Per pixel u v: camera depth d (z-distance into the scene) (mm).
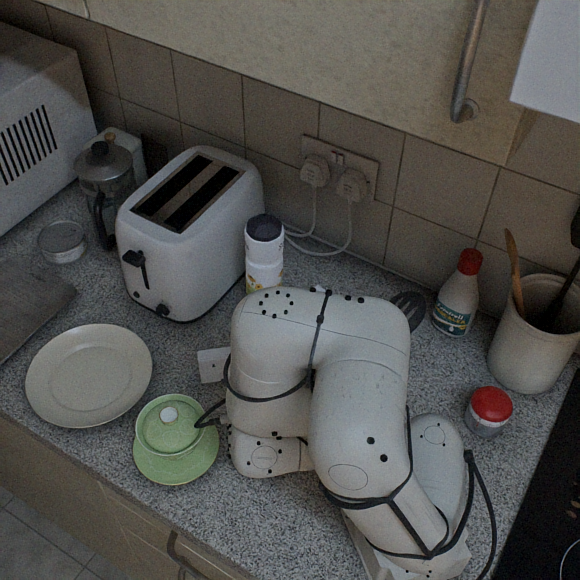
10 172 1232
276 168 1236
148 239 1038
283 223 1325
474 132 595
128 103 1343
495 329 1165
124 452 1005
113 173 1149
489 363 1102
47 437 1020
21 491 1637
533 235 1027
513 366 1043
